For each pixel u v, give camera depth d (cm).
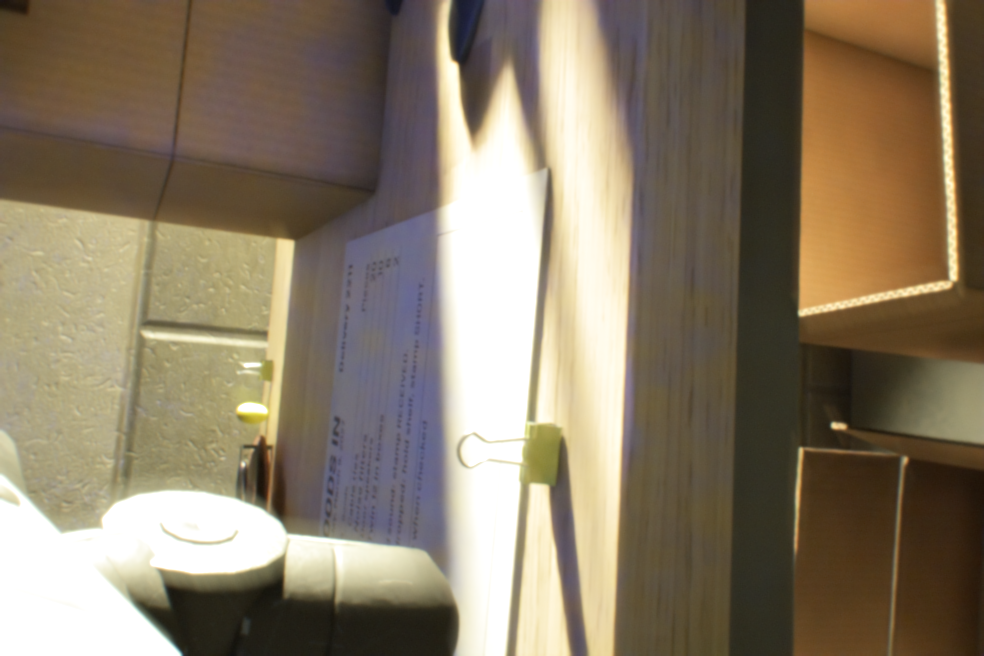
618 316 24.2
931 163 89.7
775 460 28.9
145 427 75.5
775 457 28.9
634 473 23.3
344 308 53.1
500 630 28.7
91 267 74.7
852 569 82.8
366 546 12.6
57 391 72.7
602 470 24.2
